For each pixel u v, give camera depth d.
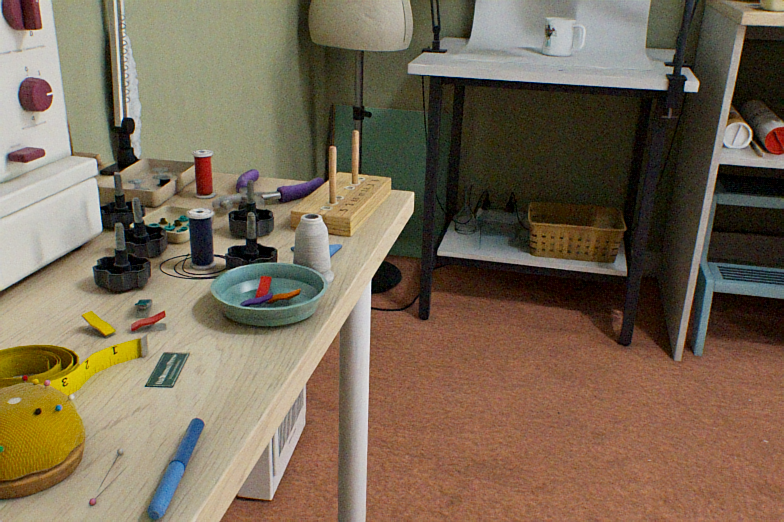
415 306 2.452
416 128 2.704
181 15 1.696
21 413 0.465
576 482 1.692
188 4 1.721
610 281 2.332
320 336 0.666
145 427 0.533
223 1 1.888
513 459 1.758
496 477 1.698
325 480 1.672
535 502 1.629
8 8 0.689
